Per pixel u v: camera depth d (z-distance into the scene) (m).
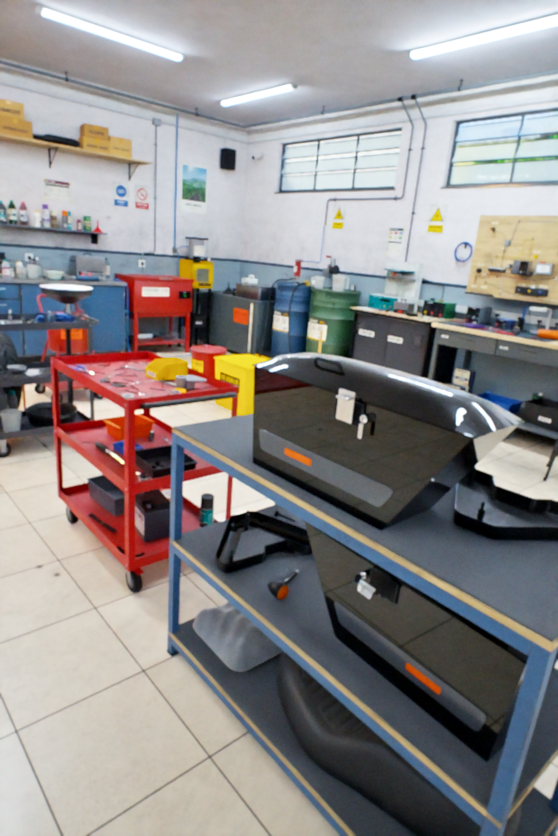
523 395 5.050
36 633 1.965
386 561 1.077
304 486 1.296
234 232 7.784
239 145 7.438
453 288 5.439
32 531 2.626
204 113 6.864
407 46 4.168
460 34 3.869
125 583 2.293
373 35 4.017
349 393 1.123
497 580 0.993
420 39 4.016
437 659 1.132
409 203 5.686
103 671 1.820
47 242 6.190
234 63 4.895
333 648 1.345
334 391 1.173
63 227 6.103
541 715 1.196
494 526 1.116
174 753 1.550
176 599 1.850
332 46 4.297
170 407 4.776
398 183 5.753
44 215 5.977
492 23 3.652
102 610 2.116
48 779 1.446
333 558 1.349
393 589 1.195
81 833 1.323
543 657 0.854
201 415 4.627
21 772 1.458
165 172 6.863
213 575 1.606
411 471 1.054
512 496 1.301
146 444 2.568
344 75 4.962
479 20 3.625
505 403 4.949
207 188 7.305
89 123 6.122
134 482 2.051
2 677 1.761
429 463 1.021
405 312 5.330
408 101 5.461
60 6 3.984
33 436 3.832
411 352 5.270
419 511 1.210
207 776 1.492
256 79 5.302
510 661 0.998
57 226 6.211
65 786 1.432
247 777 1.499
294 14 3.778
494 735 1.046
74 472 3.313
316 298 6.030
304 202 6.836
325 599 1.395
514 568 1.038
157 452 2.408
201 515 2.409
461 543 1.114
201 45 4.522
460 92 5.037
